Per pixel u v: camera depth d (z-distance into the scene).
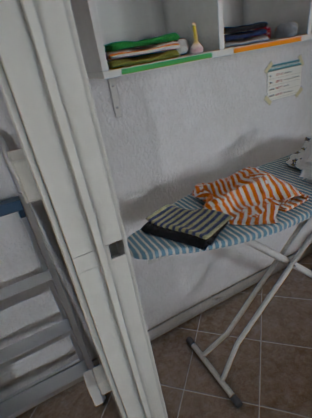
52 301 1.231
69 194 0.506
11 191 1.001
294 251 1.914
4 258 1.074
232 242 0.879
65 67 0.434
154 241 0.922
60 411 1.333
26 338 1.133
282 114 1.430
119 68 0.740
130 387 0.771
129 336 0.700
